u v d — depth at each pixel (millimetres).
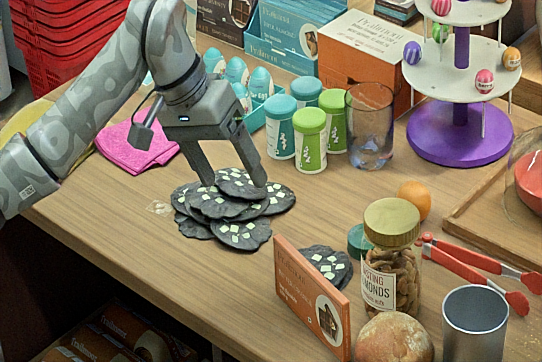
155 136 1849
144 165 1789
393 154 1786
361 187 1722
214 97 1419
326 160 1771
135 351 2082
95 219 1699
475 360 1341
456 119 1794
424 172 1743
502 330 1335
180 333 2184
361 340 1391
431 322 1478
